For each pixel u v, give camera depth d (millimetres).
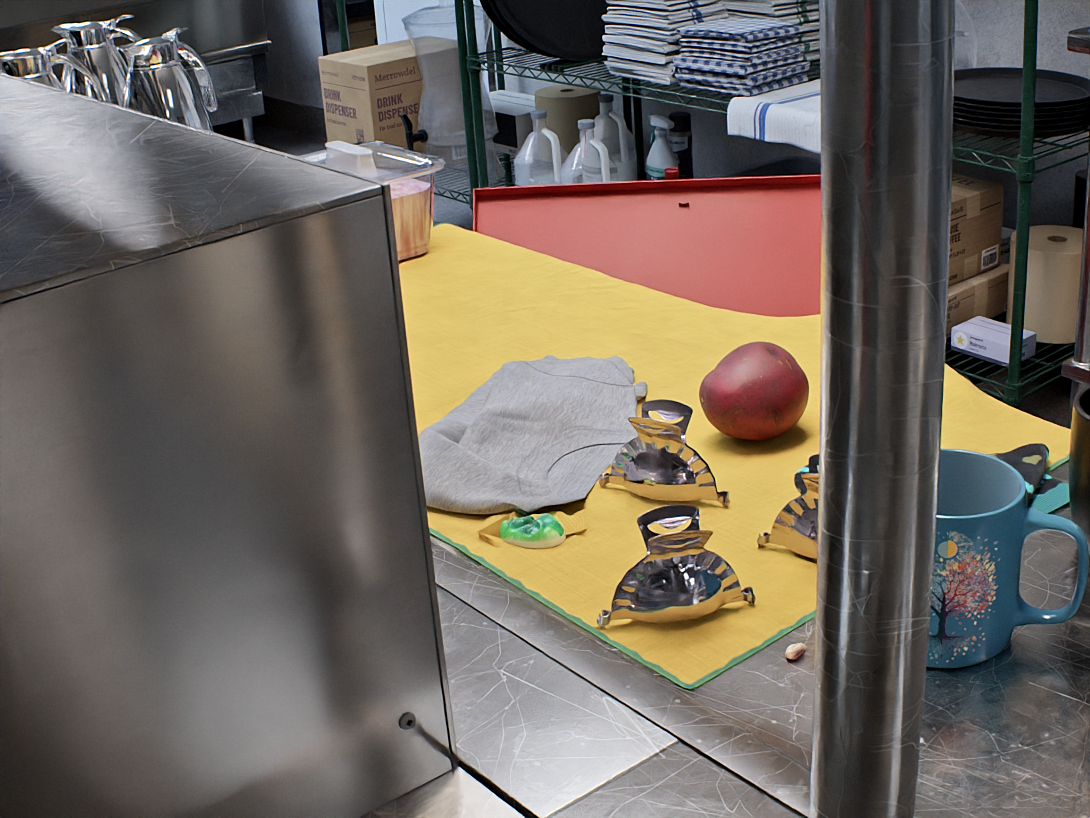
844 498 472
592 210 2766
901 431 455
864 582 480
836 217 436
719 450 1077
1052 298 2893
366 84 4054
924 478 466
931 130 416
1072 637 820
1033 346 2868
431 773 664
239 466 550
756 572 913
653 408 1004
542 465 1069
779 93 3144
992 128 2702
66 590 515
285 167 593
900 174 420
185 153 633
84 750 539
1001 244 3252
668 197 2758
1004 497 818
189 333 519
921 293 437
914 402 452
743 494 1011
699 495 998
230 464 547
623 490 1028
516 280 1462
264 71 5508
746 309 2705
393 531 608
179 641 554
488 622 790
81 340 492
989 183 3026
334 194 547
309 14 5728
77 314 488
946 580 776
